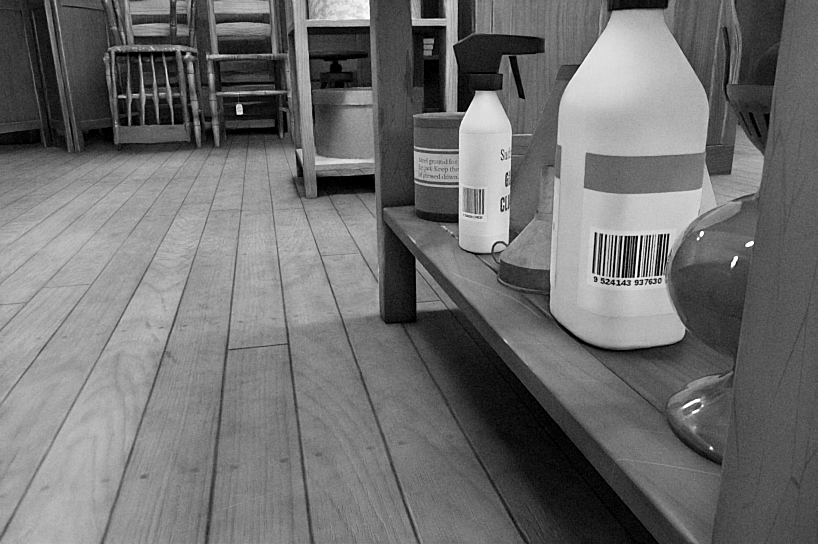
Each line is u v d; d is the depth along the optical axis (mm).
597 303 458
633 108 415
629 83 418
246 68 3928
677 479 322
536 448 680
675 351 463
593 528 561
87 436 719
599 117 429
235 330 1003
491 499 601
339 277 1246
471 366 867
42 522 583
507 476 634
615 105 419
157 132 3229
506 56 2001
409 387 814
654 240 440
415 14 2039
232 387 823
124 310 1097
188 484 632
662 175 427
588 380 424
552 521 571
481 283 616
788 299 214
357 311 1071
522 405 766
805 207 204
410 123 936
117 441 708
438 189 845
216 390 816
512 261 596
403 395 795
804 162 203
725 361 446
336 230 1607
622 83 420
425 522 573
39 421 752
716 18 2113
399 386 817
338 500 604
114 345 957
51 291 1200
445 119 817
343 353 915
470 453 673
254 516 585
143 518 585
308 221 1707
